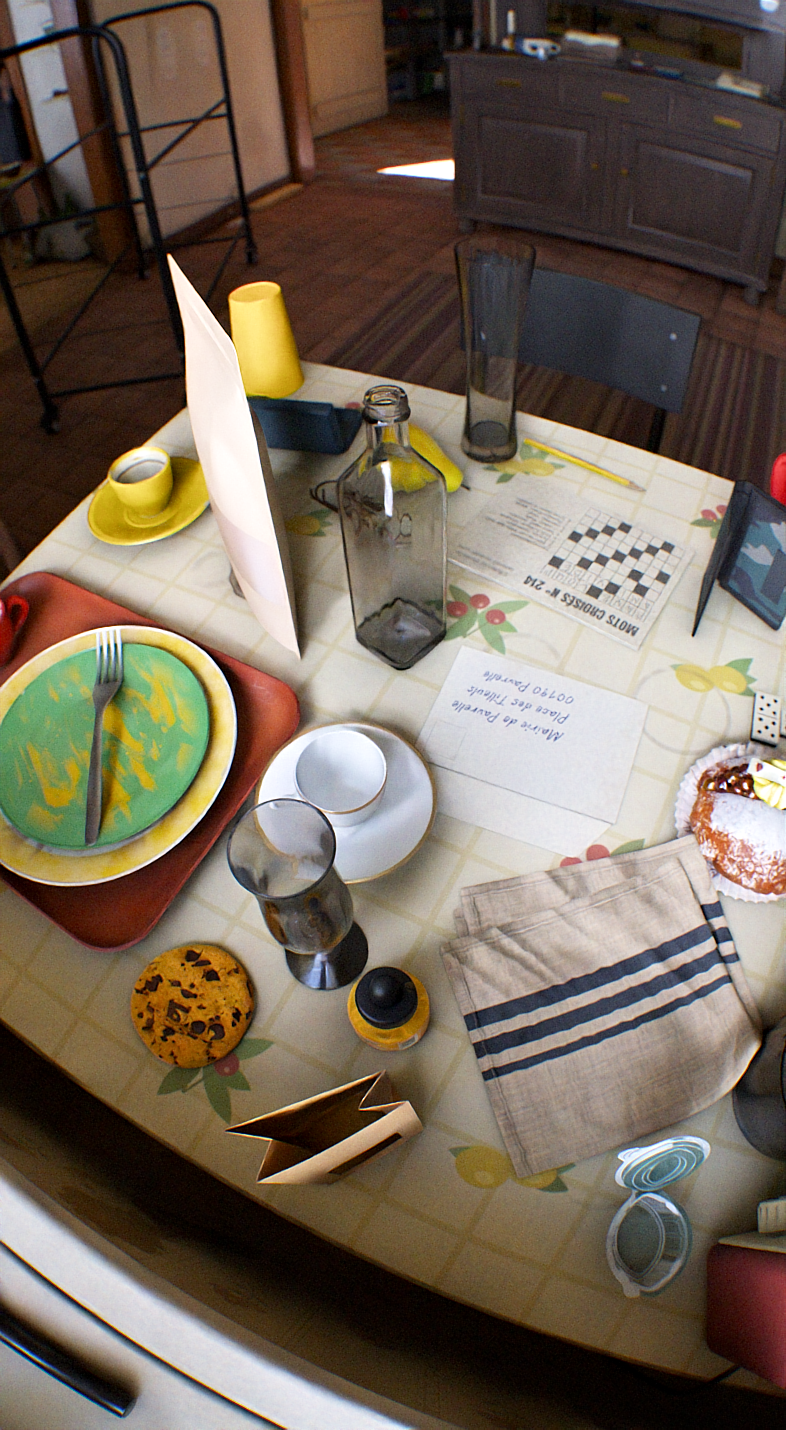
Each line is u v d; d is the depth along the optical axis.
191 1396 0.203
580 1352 0.581
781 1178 0.394
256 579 0.595
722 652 0.631
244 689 0.625
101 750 0.565
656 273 2.657
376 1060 0.466
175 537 0.743
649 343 0.955
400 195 3.264
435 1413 0.278
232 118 2.233
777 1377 0.229
